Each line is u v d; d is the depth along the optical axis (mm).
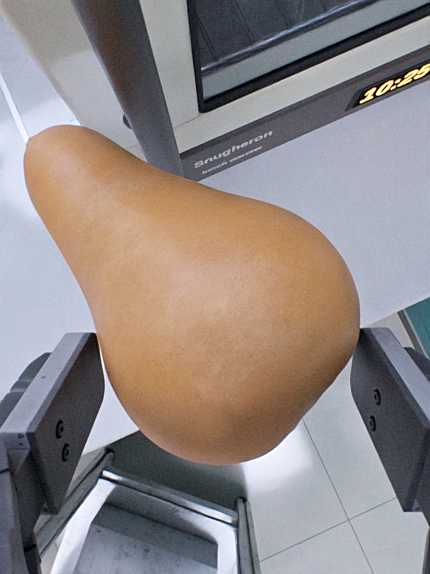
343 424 1168
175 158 162
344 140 355
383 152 354
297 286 77
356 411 1171
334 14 260
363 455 1160
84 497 916
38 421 73
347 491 1152
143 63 99
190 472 1161
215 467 1161
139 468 1163
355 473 1156
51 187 111
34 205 121
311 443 1165
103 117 193
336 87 280
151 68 105
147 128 129
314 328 77
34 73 364
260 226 84
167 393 79
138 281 84
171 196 96
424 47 281
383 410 88
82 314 344
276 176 353
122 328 85
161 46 164
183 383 77
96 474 989
